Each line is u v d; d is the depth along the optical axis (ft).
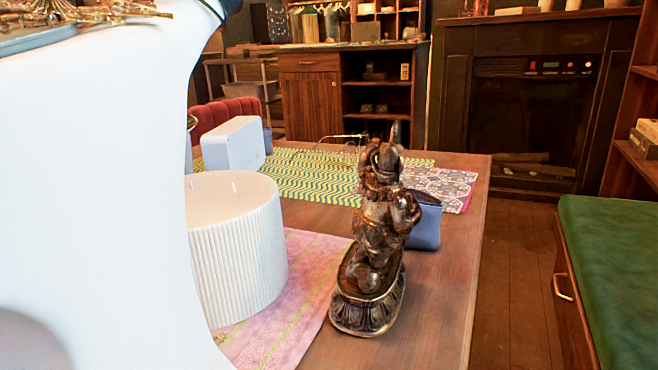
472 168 2.258
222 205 1.111
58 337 0.387
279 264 1.197
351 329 1.050
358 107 10.266
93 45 0.373
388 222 0.997
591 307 2.530
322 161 2.524
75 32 0.433
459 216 1.689
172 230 0.512
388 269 1.085
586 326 2.623
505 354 3.943
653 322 2.274
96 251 0.394
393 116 8.928
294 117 9.891
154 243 0.471
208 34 0.631
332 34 18.942
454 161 2.394
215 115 4.682
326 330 1.076
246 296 1.094
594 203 3.801
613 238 3.173
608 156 5.945
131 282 0.440
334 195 1.976
